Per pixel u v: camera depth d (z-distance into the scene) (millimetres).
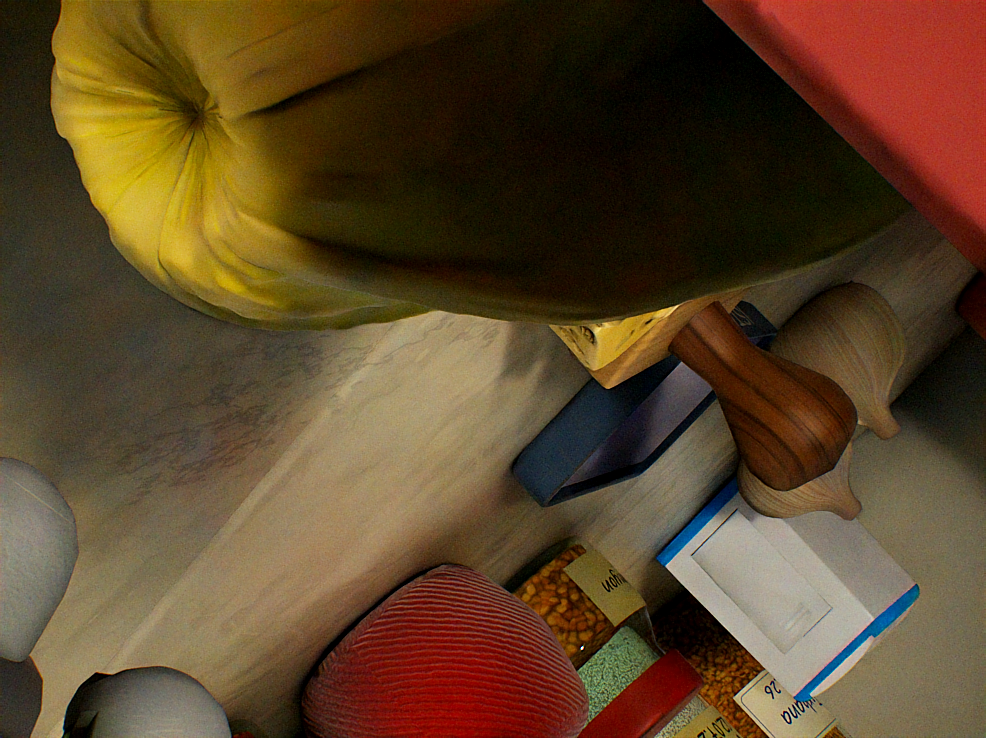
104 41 168
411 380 415
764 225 197
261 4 160
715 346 477
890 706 1263
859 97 97
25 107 221
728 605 928
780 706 1131
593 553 705
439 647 544
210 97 168
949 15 92
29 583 171
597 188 182
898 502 1245
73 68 170
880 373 693
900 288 850
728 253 191
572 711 553
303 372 360
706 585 932
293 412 374
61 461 308
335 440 408
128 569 374
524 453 545
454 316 402
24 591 171
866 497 1253
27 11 206
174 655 446
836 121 99
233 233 165
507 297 177
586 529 733
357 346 371
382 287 173
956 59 93
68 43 170
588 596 689
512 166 172
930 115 95
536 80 169
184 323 302
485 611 554
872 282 778
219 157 168
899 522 1247
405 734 539
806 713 1136
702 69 196
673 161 190
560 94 174
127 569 374
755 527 920
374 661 544
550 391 517
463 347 424
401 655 544
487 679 542
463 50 163
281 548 442
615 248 183
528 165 174
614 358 437
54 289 261
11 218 238
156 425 327
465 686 539
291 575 467
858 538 964
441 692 539
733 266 191
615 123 184
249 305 174
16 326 261
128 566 373
